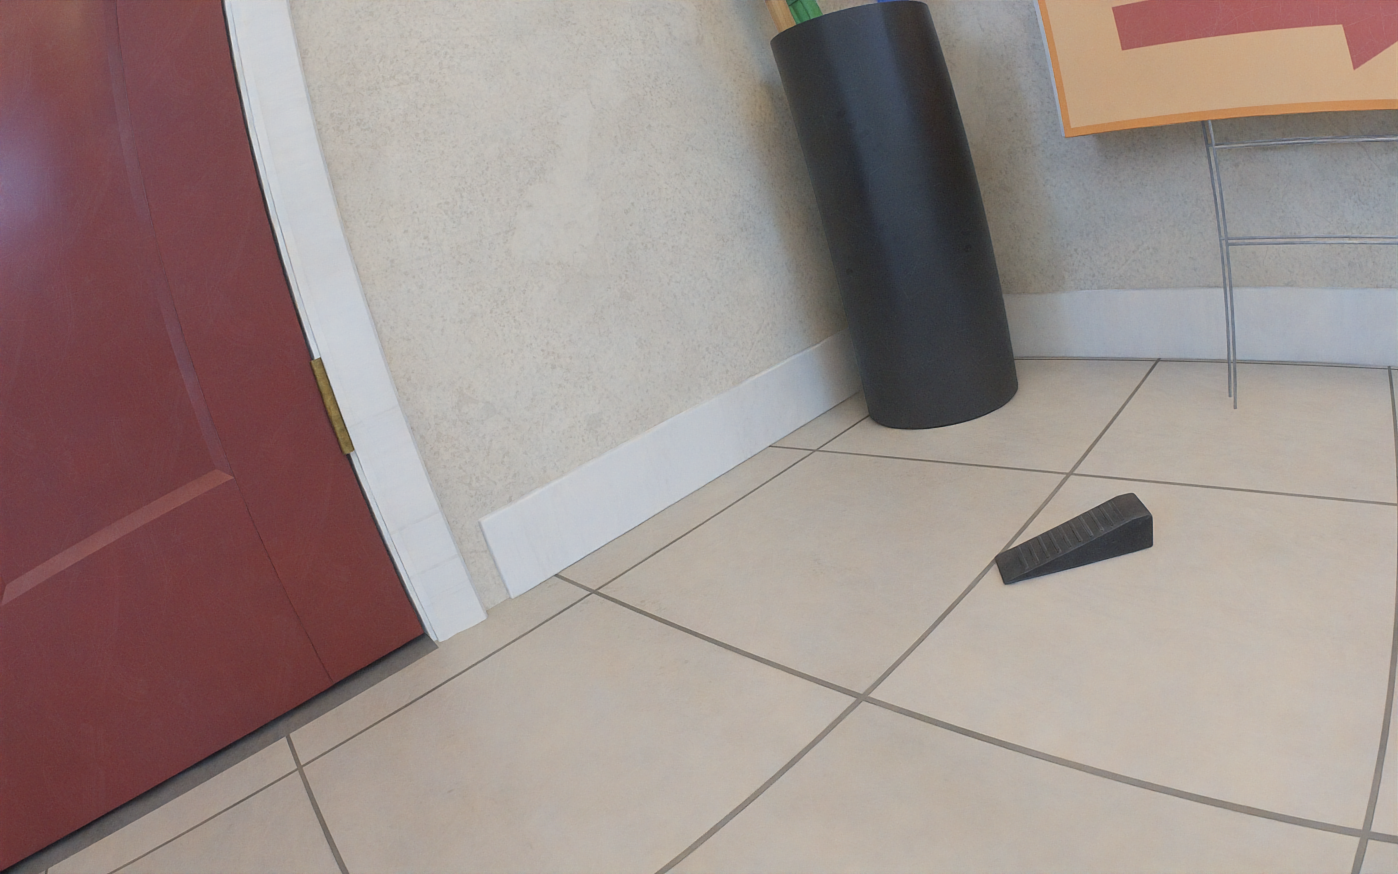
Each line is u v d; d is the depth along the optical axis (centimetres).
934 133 74.0
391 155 63.8
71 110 42.6
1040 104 81.9
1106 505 51.7
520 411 75.0
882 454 82.3
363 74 60.7
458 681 61.3
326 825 45.0
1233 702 32.2
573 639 63.4
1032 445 72.2
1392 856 17.9
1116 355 87.7
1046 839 30.0
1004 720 39.1
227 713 56.2
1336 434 51.0
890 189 76.0
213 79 51.3
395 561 67.1
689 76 85.3
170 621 52.9
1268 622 36.2
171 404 53.2
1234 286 71.9
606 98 78.3
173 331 52.7
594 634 63.3
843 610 55.9
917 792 36.4
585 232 78.2
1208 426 62.3
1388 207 51.6
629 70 79.9
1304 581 37.6
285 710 60.1
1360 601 33.1
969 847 31.5
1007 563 53.3
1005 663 43.8
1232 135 64.2
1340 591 34.9
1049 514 58.7
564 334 77.6
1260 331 70.2
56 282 44.4
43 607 44.4
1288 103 50.2
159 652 52.1
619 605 67.1
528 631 67.0
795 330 99.0
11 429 42.5
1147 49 60.9
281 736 58.1
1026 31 78.3
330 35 57.9
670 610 63.7
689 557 72.5
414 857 40.6
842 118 75.0
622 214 81.0
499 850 40.2
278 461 59.6
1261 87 52.1
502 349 73.2
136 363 50.4
